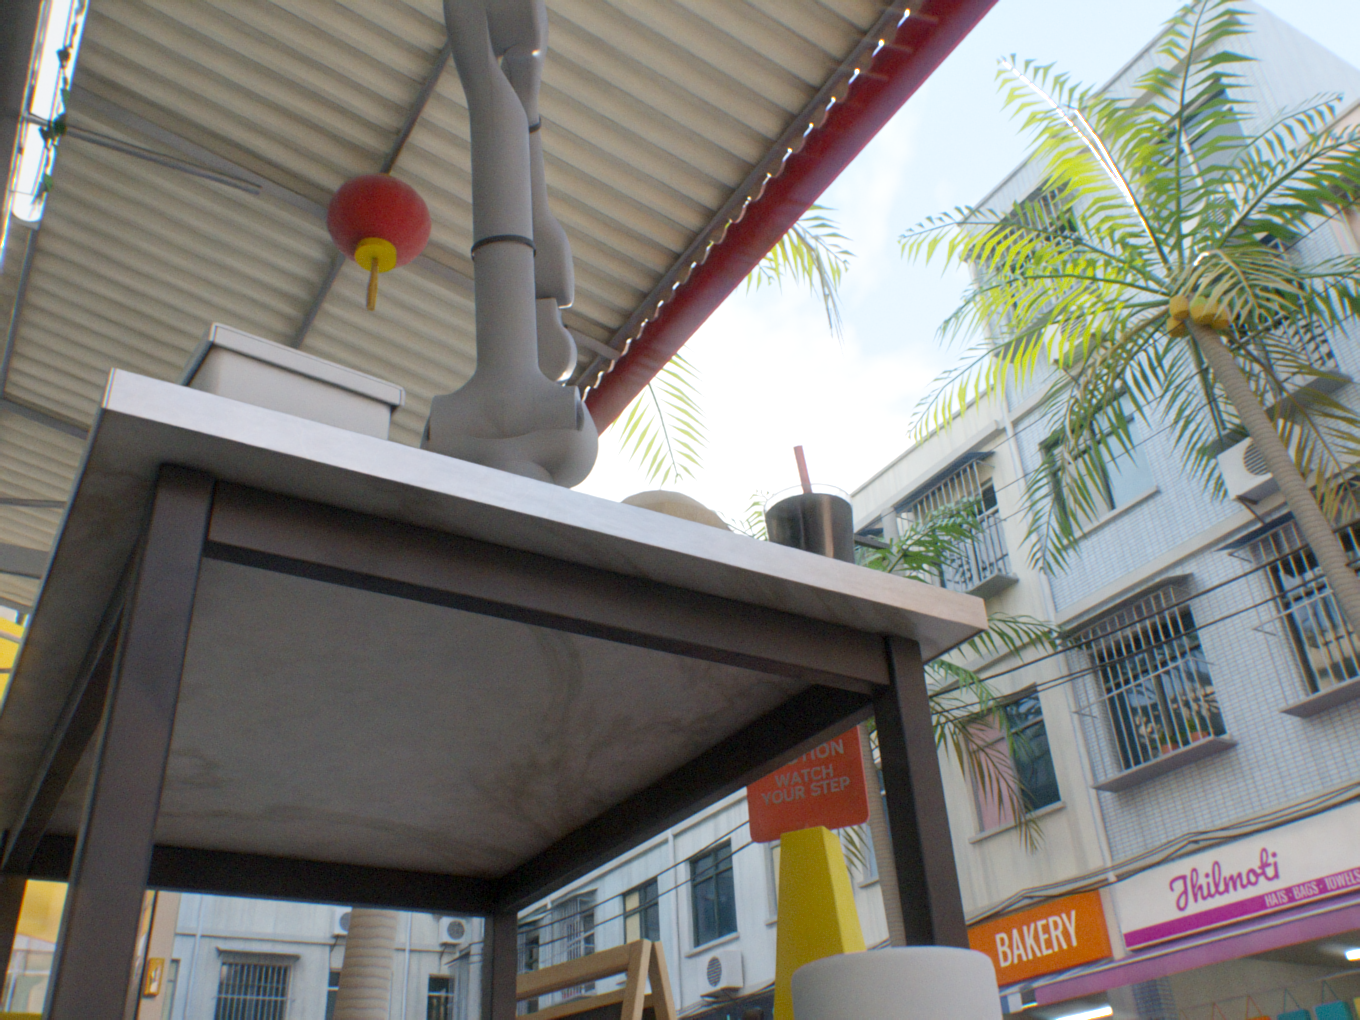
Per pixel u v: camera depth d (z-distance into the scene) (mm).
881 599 851
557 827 1255
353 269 3320
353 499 707
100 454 657
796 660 838
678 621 800
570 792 1164
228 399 659
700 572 803
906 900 811
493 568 745
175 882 1225
